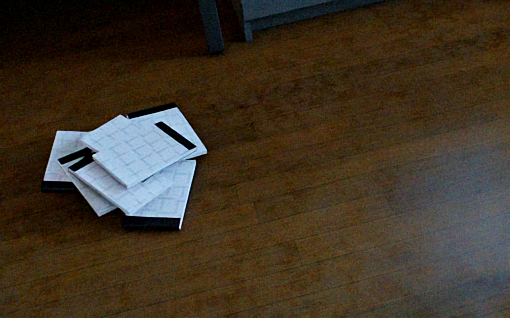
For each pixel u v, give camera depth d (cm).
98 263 109.1
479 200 108.1
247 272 103.4
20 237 116.3
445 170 114.4
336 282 99.6
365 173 116.6
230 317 97.4
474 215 105.8
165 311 99.9
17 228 118.2
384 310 94.7
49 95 150.1
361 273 100.2
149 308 100.7
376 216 108.5
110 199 110.5
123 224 112.3
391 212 108.8
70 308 102.8
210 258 106.6
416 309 94.1
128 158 115.8
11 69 161.4
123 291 103.9
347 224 108.1
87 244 112.8
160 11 173.6
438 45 143.8
